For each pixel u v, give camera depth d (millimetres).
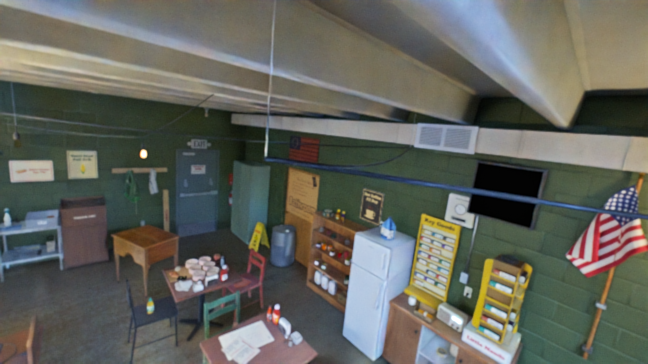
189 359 3024
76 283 4106
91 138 4706
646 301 2050
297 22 1140
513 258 2441
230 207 6793
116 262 4139
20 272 4226
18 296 3709
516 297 2518
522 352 2652
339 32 1305
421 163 3335
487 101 2773
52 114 4322
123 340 3181
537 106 1302
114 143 4940
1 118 3972
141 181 5351
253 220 5903
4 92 3942
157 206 5637
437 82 2099
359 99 2724
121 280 4293
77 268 4485
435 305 3030
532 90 1023
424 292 3268
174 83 2275
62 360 2854
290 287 4587
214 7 915
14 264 4357
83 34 1277
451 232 2985
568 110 1801
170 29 850
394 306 3054
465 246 3000
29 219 4332
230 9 950
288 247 5162
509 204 2600
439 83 2125
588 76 1704
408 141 3010
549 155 2119
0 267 3930
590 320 2284
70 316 3456
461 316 2705
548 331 2495
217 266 3646
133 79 2085
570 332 2381
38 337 2182
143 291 4086
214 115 6078
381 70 1602
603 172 2186
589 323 2289
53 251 4387
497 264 2434
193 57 1615
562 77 1314
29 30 1163
